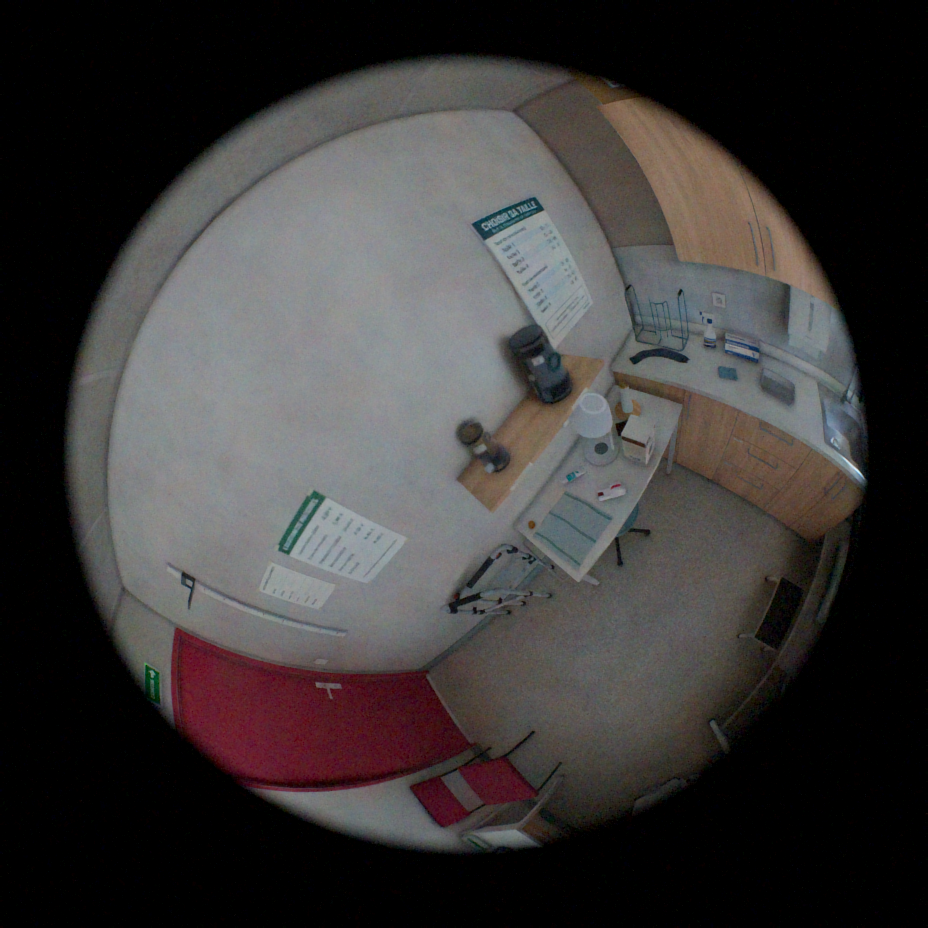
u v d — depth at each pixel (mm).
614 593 1199
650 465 875
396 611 1013
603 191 507
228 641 512
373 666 1162
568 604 1350
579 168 442
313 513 634
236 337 348
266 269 315
